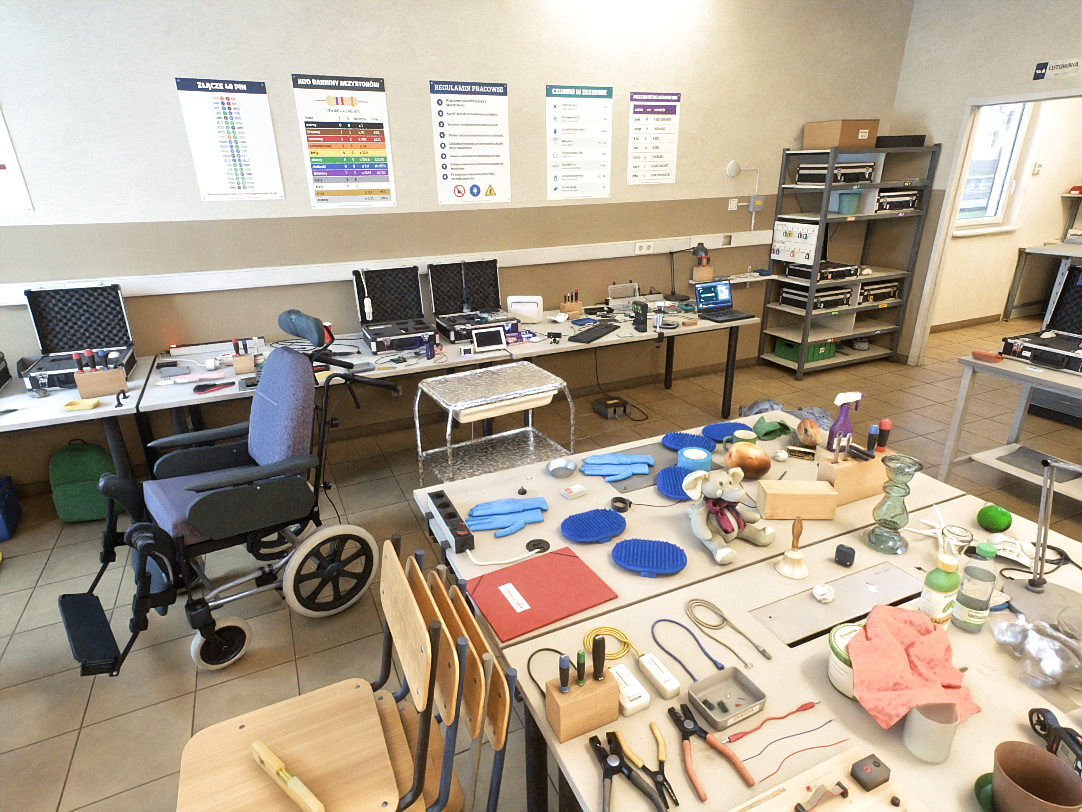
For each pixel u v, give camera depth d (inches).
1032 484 141.40
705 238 194.26
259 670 92.85
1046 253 123.23
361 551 103.93
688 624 58.12
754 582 63.72
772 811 41.25
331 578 100.89
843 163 188.14
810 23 187.54
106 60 124.25
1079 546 69.35
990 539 67.55
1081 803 38.33
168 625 102.28
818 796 41.15
